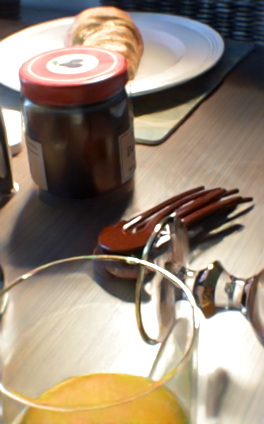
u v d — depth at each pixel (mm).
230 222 469
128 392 300
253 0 989
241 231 460
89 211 491
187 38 717
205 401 341
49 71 464
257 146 557
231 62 697
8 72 662
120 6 1077
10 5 947
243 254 438
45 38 744
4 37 790
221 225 467
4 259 449
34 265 442
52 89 446
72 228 474
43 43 734
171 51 714
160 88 607
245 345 371
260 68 692
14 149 566
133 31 670
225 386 348
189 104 620
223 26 1023
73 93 445
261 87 653
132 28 668
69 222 481
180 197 471
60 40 748
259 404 337
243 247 445
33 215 491
